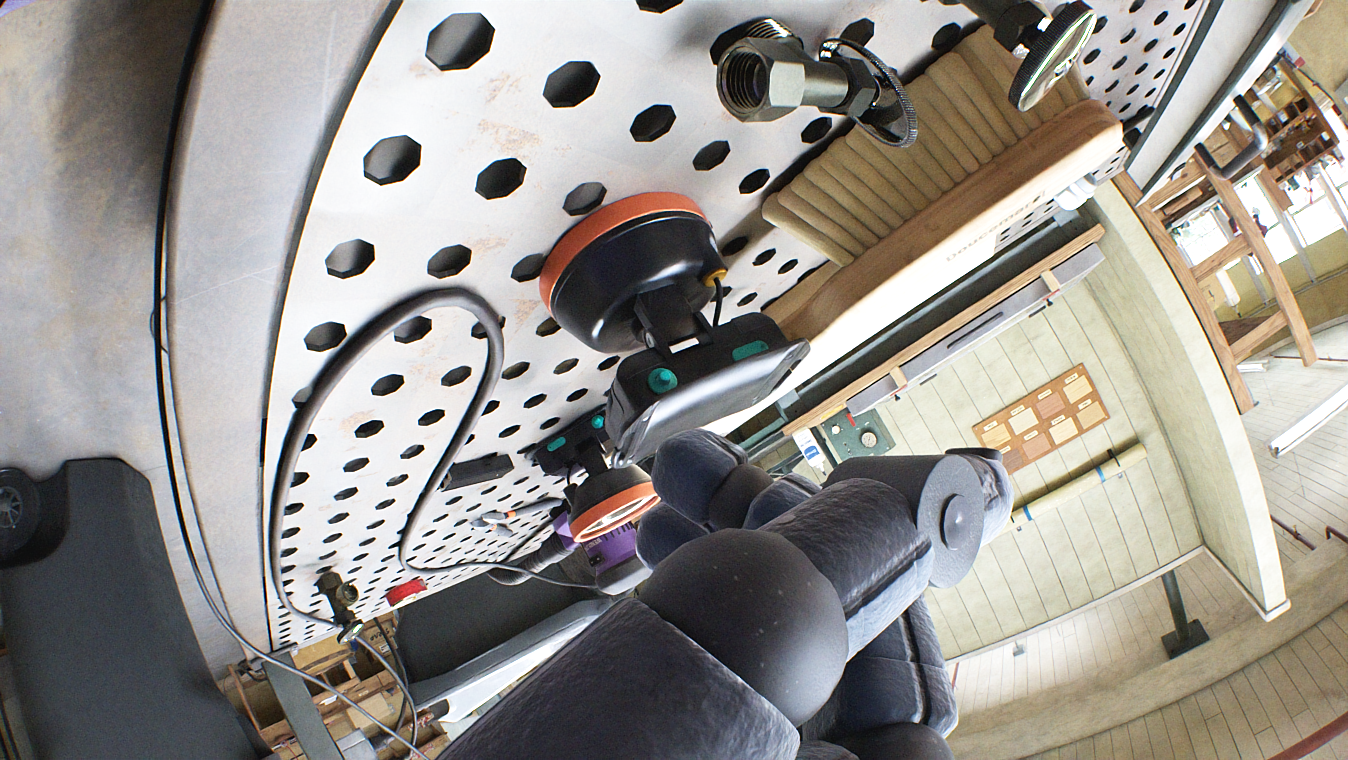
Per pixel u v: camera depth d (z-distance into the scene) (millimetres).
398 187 113
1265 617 999
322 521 281
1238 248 913
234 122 58
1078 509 2033
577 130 133
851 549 50
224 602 272
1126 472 1862
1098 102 133
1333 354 2475
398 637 1475
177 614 847
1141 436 1788
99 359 528
